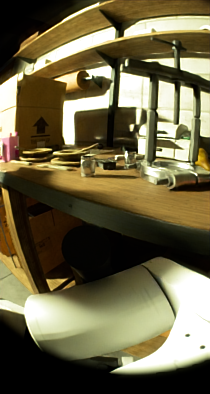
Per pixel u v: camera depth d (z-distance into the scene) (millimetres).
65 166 439
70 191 281
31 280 583
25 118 636
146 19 837
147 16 788
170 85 905
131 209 230
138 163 441
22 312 221
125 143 1109
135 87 1000
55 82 722
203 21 688
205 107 850
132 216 222
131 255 984
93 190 294
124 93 1040
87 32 1001
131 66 288
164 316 86
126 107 1055
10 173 370
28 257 554
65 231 1045
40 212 884
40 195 308
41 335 62
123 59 987
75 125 1263
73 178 359
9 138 501
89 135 1221
